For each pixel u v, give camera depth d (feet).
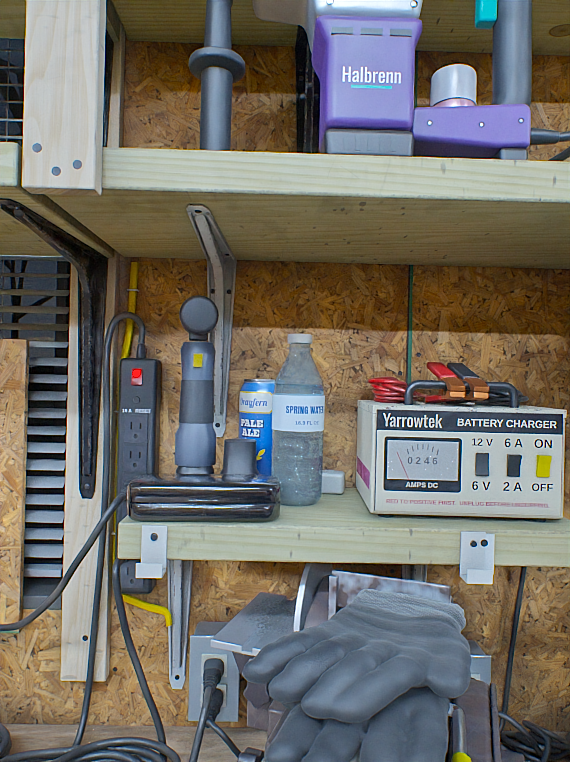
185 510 1.866
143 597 2.542
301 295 2.558
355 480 2.560
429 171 1.626
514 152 1.742
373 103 1.663
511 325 2.573
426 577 2.550
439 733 1.150
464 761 1.320
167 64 2.550
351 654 1.255
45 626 2.534
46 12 1.546
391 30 1.662
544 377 2.575
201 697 2.359
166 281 2.548
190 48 2.552
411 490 1.968
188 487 1.870
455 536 1.874
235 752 2.168
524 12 1.753
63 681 2.535
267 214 1.824
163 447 2.545
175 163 1.613
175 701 2.543
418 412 1.968
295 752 1.105
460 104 1.994
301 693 1.212
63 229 2.003
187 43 2.552
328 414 2.558
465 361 2.569
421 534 1.873
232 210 1.789
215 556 1.861
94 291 2.447
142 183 1.612
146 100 2.548
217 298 2.475
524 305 2.575
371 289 2.563
